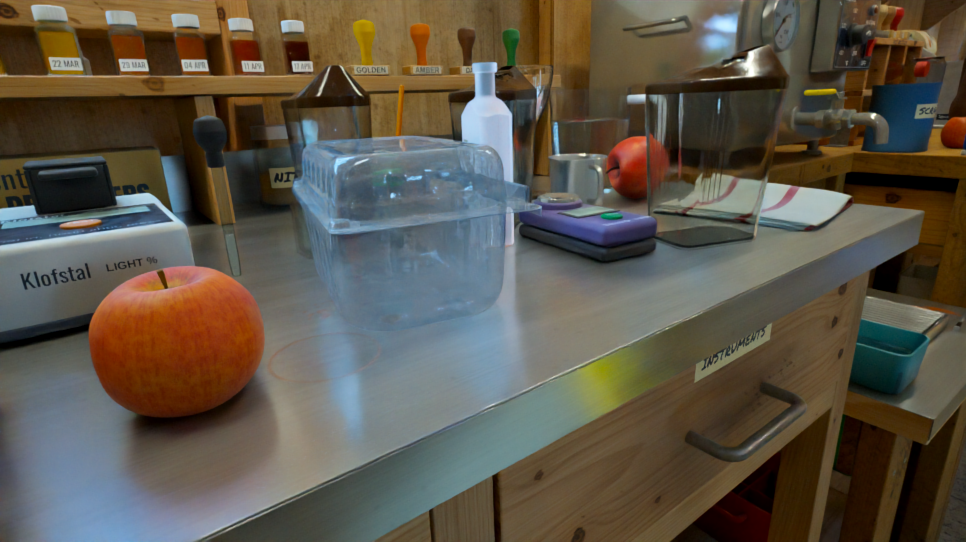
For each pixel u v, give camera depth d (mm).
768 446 501
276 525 172
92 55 668
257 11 767
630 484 360
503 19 1023
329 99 449
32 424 221
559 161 571
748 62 407
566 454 308
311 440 202
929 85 942
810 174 929
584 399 258
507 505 286
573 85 1034
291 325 310
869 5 887
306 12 807
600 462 332
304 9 804
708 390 398
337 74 455
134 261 318
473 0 974
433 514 258
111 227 320
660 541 409
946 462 942
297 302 347
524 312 316
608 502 348
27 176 362
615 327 290
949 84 1432
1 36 617
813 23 858
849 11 849
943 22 2448
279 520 172
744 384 435
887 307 902
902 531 1019
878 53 1129
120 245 312
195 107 551
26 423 222
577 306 322
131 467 191
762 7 759
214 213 592
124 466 192
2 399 241
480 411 217
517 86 496
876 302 923
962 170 908
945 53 2464
